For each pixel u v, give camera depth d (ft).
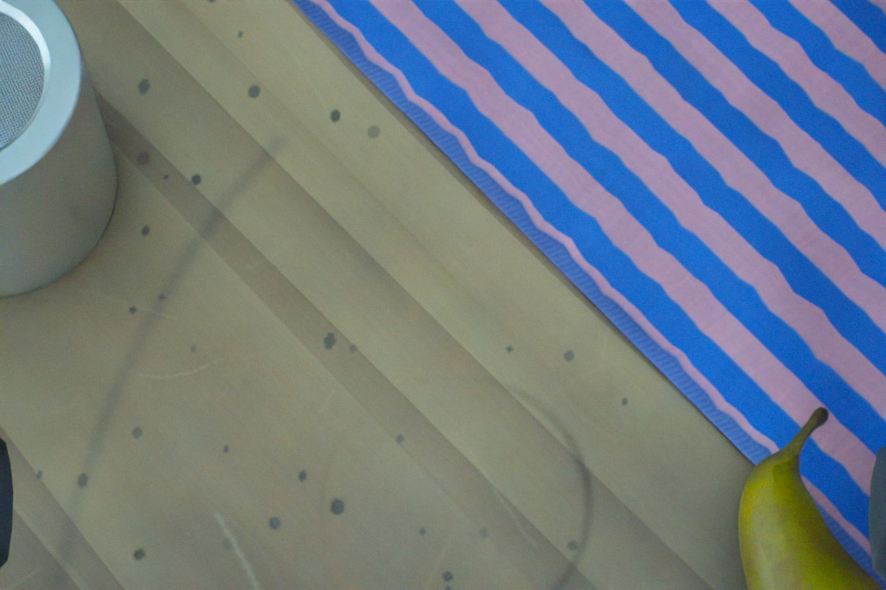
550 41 1.826
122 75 1.816
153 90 1.810
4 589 1.648
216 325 1.732
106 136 1.727
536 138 1.792
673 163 1.785
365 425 1.702
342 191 1.777
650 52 1.824
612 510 1.677
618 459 1.693
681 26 1.834
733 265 1.751
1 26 1.607
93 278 1.746
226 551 1.662
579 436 1.700
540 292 1.745
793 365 1.719
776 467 1.616
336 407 1.707
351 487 1.682
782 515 1.592
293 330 1.731
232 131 1.797
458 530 1.670
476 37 1.828
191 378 1.715
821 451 1.692
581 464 1.691
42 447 1.691
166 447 1.693
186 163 1.785
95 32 1.831
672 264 1.751
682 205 1.771
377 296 1.743
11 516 0.531
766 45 1.828
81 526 1.668
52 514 1.671
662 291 1.742
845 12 1.841
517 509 1.677
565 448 1.696
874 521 0.525
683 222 1.765
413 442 1.697
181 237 1.760
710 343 1.726
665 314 1.735
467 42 1.826
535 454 1.694
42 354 1.721
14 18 1.608
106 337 1.727
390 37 1.828
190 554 1.661
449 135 1.792
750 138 1.794
